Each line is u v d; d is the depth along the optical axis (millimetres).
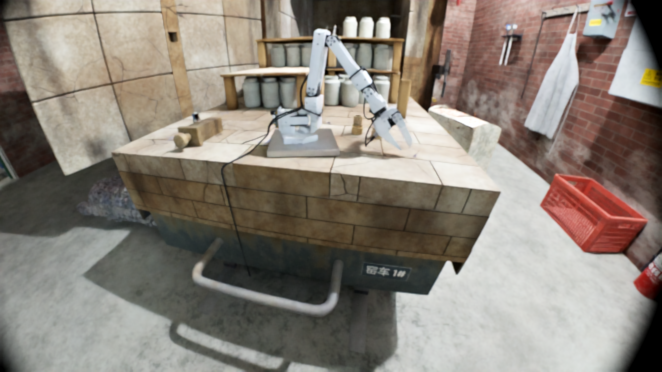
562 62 1363
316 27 2785
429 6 1462
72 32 659
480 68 2901
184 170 540
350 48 1103
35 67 589
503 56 2305
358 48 1112
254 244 668
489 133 1386
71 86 726
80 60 724
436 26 1525
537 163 1760
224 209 578
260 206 543
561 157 1469
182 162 527
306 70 920
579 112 1280
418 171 459
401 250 522
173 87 1145
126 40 857
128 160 573
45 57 608
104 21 747
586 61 1172
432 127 755
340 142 603
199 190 563
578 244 978
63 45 649
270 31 1813
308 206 510
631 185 870
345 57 433
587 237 922
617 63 923
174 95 1165
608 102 1025
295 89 928
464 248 480
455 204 429
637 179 833
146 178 592
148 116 1074
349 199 478
